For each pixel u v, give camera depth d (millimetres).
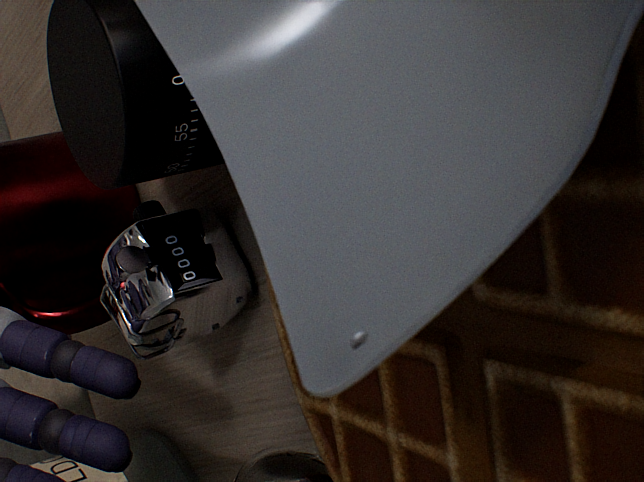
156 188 470
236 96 226
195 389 486
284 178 216
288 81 224
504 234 172
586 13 185
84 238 471
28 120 594
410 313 174
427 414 270
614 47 174
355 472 306
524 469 242
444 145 201
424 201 195
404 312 175
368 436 295
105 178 372
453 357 256
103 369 390
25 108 593
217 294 397
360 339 179
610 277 207
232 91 227
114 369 390
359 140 213
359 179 208
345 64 221
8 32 587
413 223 193
